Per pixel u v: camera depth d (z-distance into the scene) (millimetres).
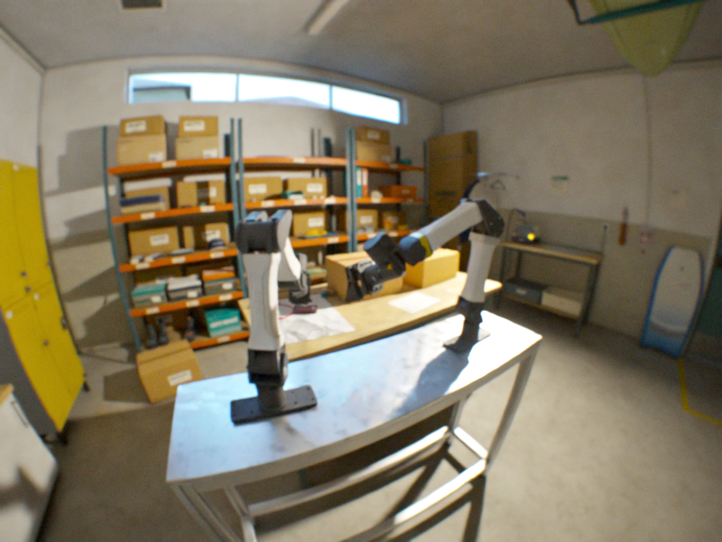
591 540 477
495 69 2219
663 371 1223
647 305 1658
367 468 979
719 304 1010
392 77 2758
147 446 1091
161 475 936
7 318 694
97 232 1817
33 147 1233
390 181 3361
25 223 905
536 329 2312
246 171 2441
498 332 820
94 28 993
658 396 1027
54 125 1342
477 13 1361
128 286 2067
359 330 923
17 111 929
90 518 577
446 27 1632
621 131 1606
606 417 1068
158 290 1858
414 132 3393
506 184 2987
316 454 438
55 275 1639
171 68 1842
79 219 1696
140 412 1336
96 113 1545
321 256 3090
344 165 2702
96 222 1794
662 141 1266
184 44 1636
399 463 1118
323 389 603
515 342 745
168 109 1899
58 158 1451
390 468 1093
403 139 3322
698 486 396
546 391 1451
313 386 614
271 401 506
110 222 1522
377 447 1231
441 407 571
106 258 1907
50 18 687
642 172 1531
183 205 1865
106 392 1443
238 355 2127
